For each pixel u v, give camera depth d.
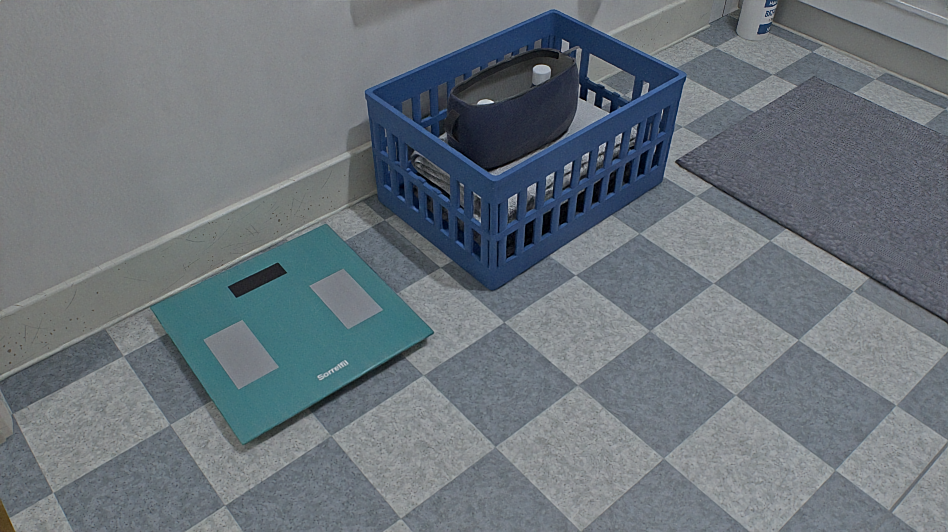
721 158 1.448
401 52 1.274
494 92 1.278
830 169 1.425
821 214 1.333
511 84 1.292
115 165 1.047
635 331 1.157
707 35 1.808
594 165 1.216
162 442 1.016
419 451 1.008
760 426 1.039
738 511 0.950
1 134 0.929
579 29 1.389
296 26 1.117
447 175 1.251
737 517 0.945
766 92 1.633
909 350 1.134
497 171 1.240
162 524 0.934
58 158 0.990
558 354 1.125
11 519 0.938
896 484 0.978
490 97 1.278
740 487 0.974
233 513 0.945
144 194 1.100
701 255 1.276
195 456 1.001
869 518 0.945
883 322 1.173
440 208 1.217
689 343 1.141
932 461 1.001
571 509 0.951
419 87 1.288
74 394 1.070
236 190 1.202
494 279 1.195
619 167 1.276
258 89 1.131
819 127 1.522
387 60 1.263
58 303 1.086
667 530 0.932
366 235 1.306
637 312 1.184
